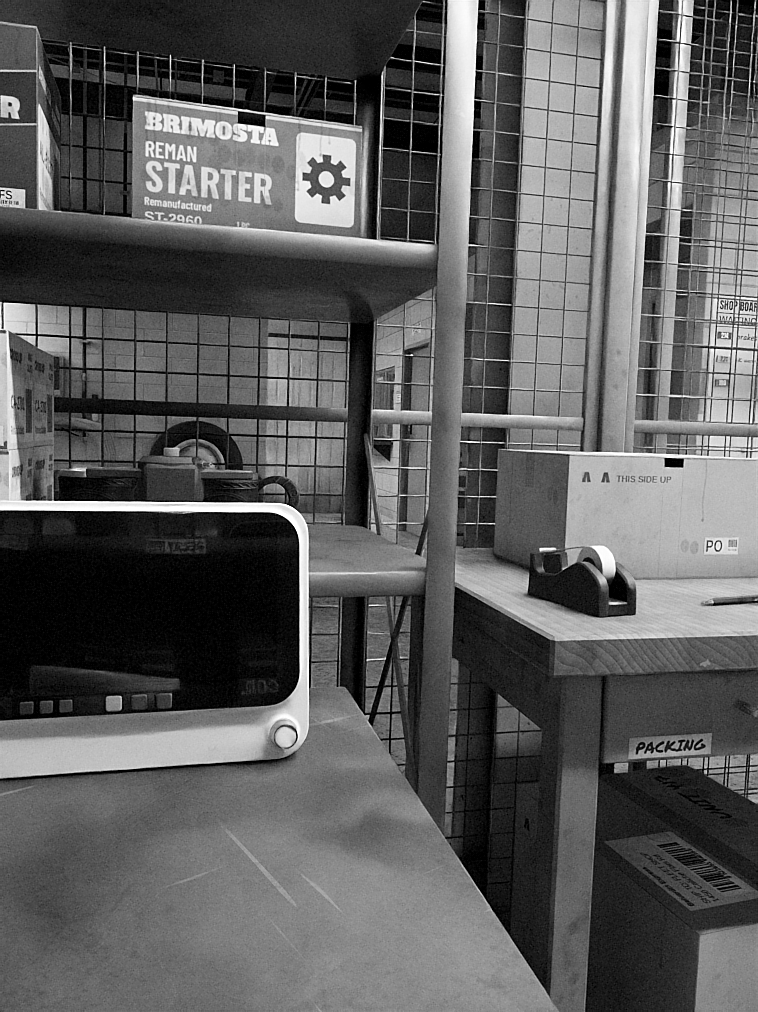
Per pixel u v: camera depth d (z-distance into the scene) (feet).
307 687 1.759
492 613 3.348
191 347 20.857
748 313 13.618
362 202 4.700
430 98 31.562
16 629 1.602
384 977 1.056
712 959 3.430
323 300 3.977
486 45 6.577
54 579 1.624
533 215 5.908
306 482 37.663
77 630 1.631
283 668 1.734
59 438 20.334
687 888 3.747
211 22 4.020
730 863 3.984
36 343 4.523
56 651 1.619
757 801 8.602
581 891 3.046
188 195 3.101
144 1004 0.993
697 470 4.081
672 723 3.055
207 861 1.326
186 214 3.105
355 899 1.231
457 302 3.195
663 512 4.052
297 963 1.079
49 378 3.937
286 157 3.188
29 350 3.407
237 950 1.102
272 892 1.243
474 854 7.189
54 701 1.613
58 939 1.113
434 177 38.351
